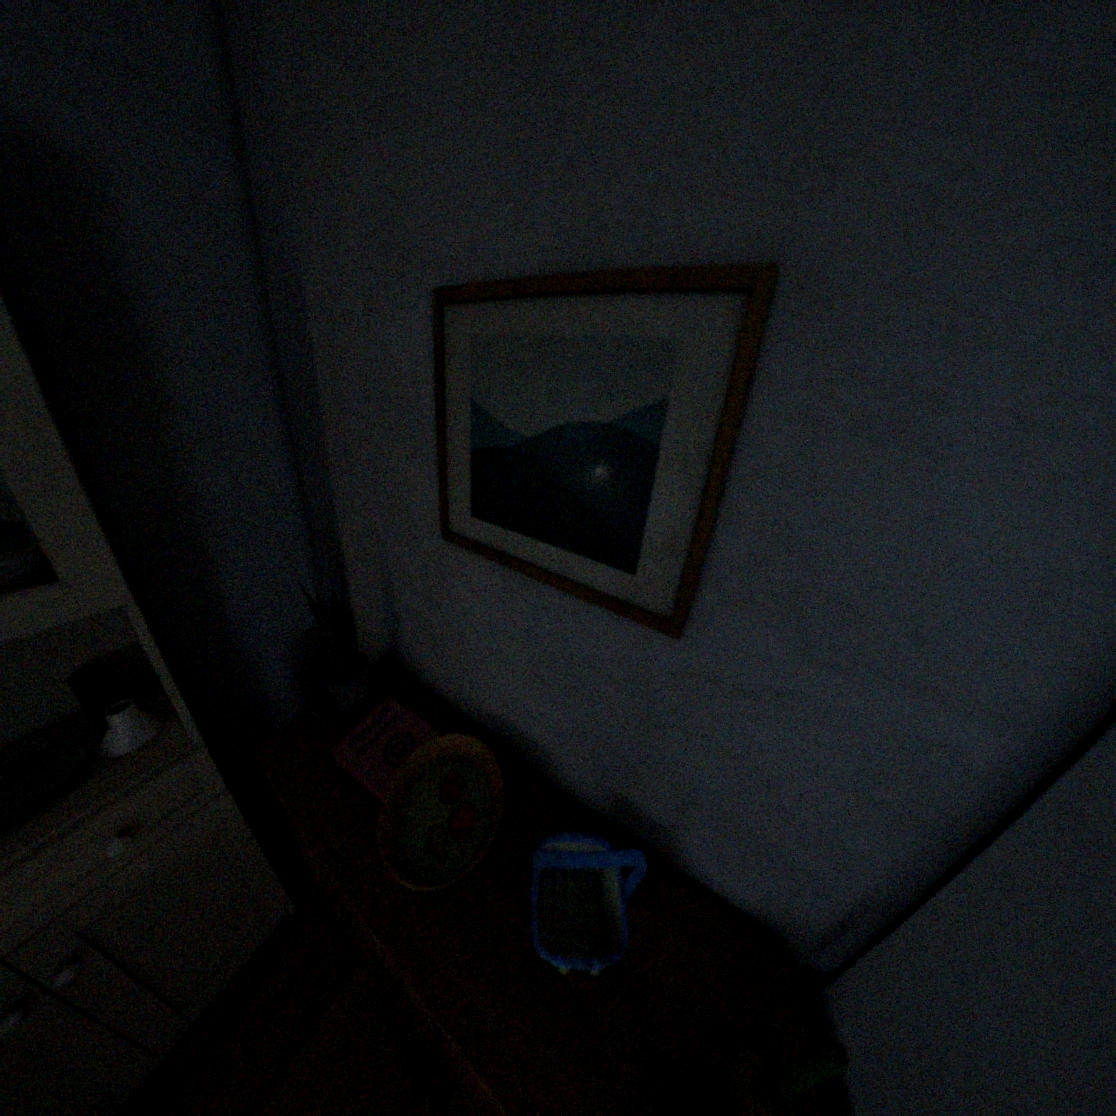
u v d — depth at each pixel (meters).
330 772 0.685
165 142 0.610
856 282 0.280
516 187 0.418
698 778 0.535
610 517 0.479
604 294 0.395
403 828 0.576
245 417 0.864
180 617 0.814
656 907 0.556
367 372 0.694
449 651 0.829
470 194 0.454
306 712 0.806
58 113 0.488
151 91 0.575
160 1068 0.683
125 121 0.556
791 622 0.393
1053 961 0.248
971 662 0.307
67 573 0.437
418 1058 0.440
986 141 0.217
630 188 0.353
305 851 0.780
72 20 0.476
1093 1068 0.209
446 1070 0.534
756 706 0.447
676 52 0.297
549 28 0.344
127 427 0.657
